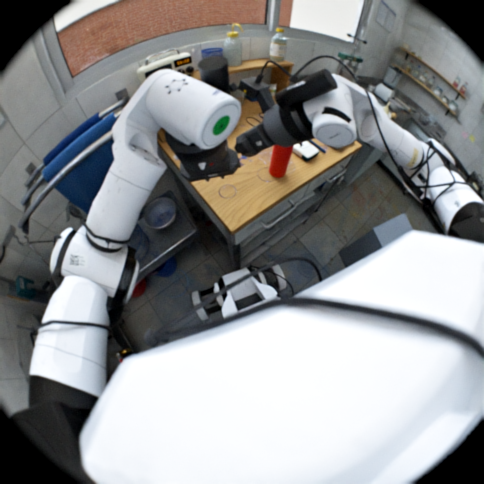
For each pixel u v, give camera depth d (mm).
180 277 1289
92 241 192
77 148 315
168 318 1178
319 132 219
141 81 384
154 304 1208
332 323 53
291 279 1305
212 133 168
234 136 634
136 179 175
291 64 586
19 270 460
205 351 56
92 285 174
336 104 185
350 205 1554
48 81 154
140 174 174
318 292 70
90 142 334
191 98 136
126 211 192
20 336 302
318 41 600
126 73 358
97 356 118
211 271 1313
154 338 107
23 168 279
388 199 1617
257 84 256
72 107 309
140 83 397
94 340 127
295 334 54
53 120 280
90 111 380
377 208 1563
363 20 402
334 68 855
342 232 1451
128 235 222
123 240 217
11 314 385
